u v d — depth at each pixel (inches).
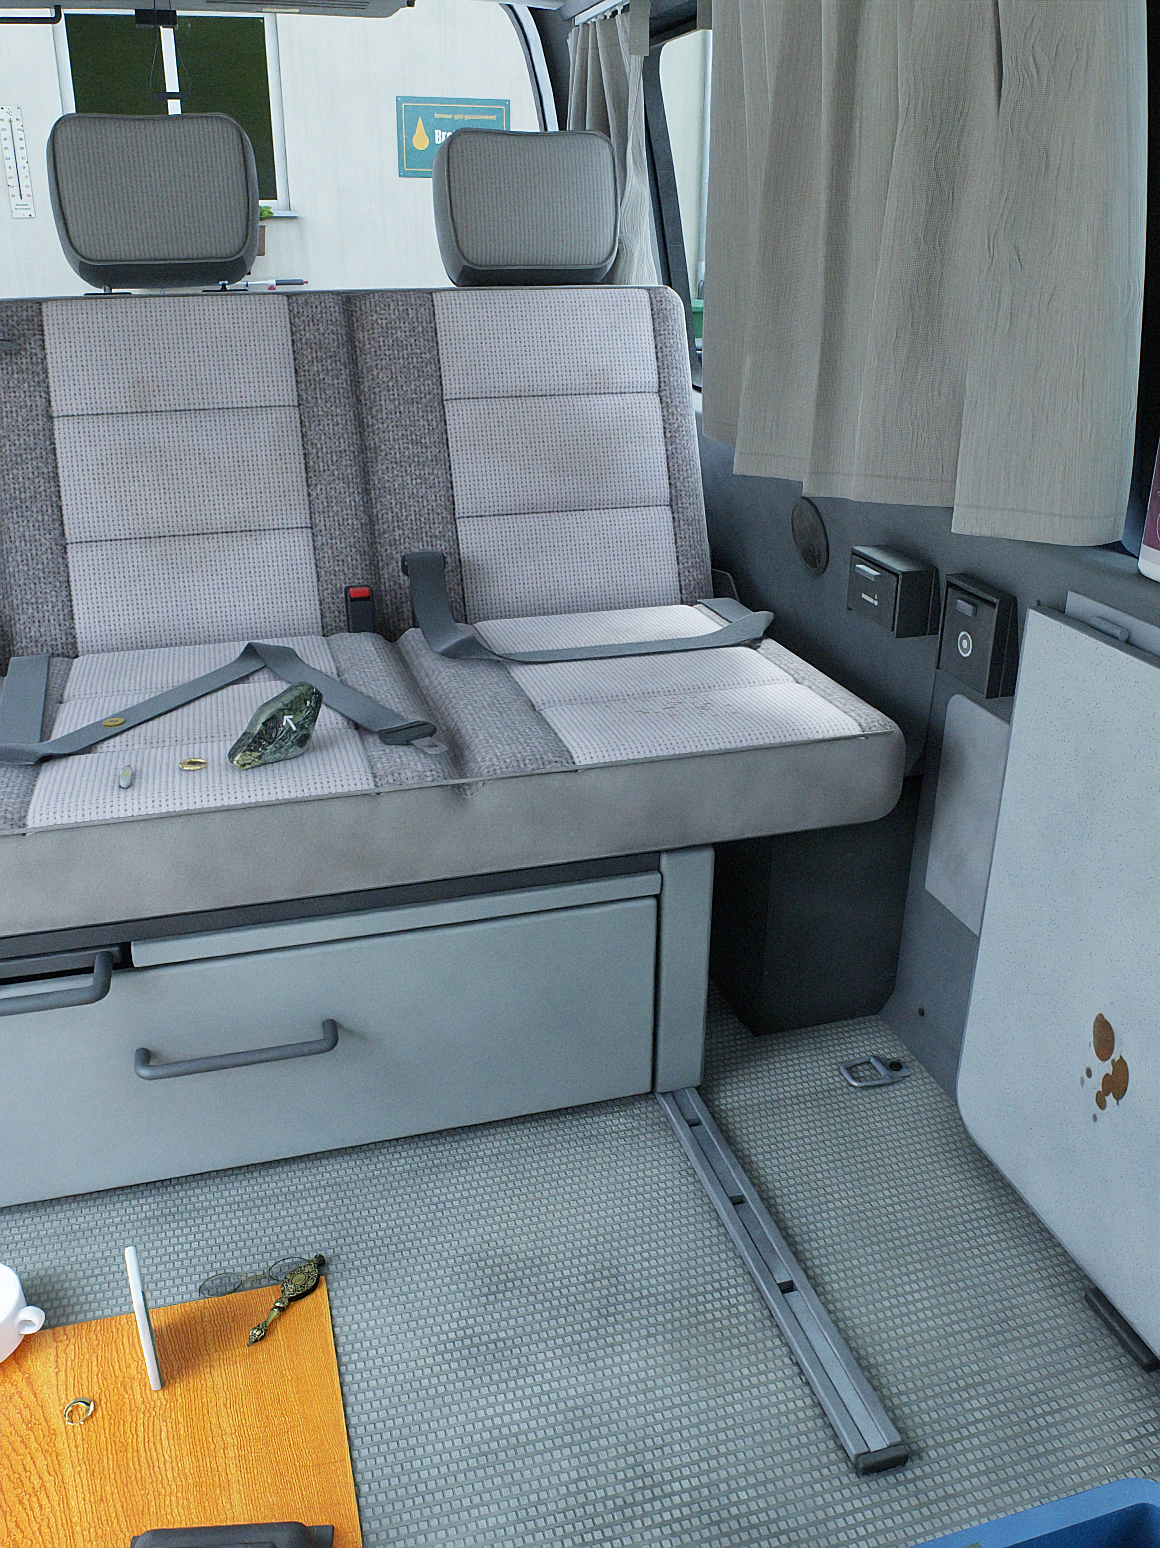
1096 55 33.21
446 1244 47.99
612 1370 42.61
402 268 269.57
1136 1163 42.02
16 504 60.49
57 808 43.12
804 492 51.55
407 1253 47.55
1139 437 43.91
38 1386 41.59
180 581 62.51
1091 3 34.20
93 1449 39.41
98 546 61.61
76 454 61.17
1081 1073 44.53
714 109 57.78
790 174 50.85
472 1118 52.65
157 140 61.08
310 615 64.21
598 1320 44.61
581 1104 54.03
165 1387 41.67
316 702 46.89
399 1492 38.32
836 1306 45.15
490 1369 42.63
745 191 58.27
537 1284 46.16
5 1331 41.79
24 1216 49.09
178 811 43.54
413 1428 40.45
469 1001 50.32
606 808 47.80
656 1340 43.78
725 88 56.86
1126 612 41.38
